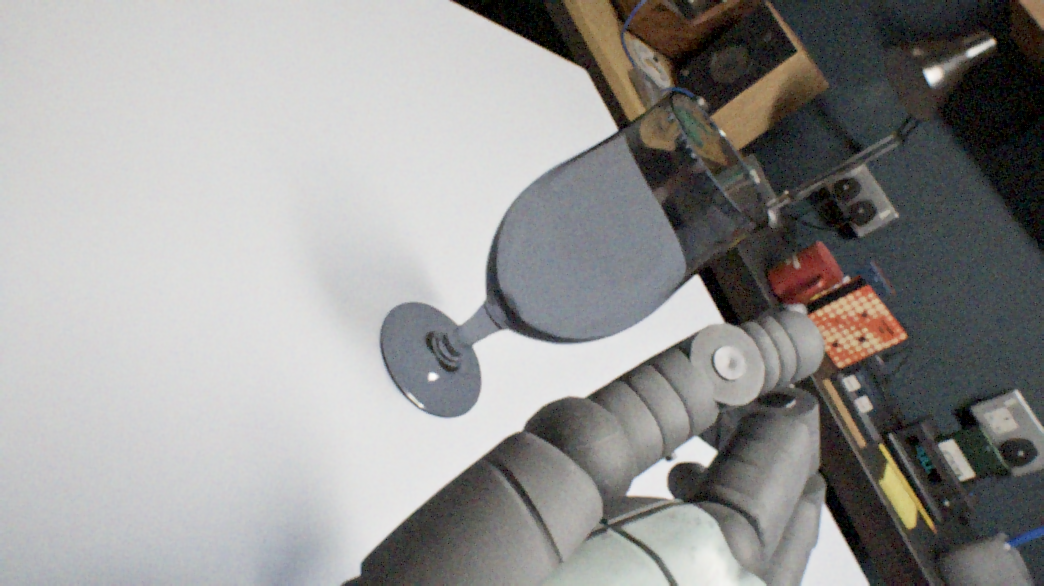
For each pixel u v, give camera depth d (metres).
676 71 1.524
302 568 0.244
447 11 0.600
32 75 0.267
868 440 1.002
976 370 1.322
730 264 1.140
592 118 0.739
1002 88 1.299
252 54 0.372
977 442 1.082
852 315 1.101
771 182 1.568
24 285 0.225
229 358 0.266
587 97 0.764
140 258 0.260
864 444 1.006
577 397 0.122
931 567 0.962
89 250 0.247
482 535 0.099
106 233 0.255
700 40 1.499
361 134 0.408
